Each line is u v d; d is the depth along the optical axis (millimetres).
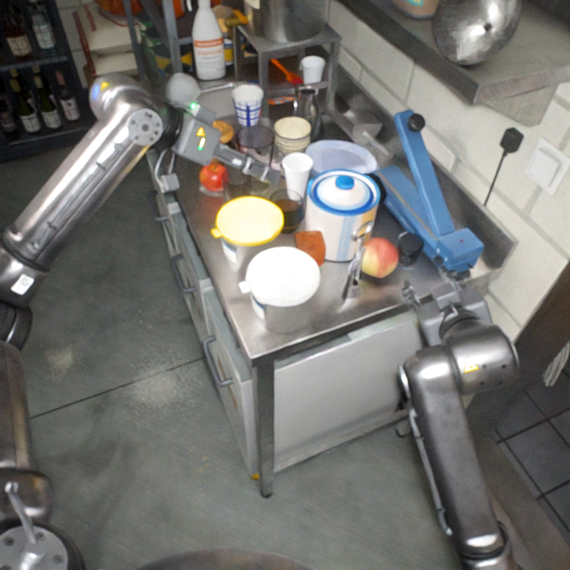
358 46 1353
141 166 2707
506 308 1107
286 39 1276
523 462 1696
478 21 682
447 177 1126
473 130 1037
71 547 420
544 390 1873
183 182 1215
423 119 995
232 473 1653
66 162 636
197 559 361
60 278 2184
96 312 2069
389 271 994
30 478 463
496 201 1036
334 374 1256
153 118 619
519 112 818
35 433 1730
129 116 609
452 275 830
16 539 392
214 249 1072
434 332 702
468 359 589
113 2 2442
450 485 614
